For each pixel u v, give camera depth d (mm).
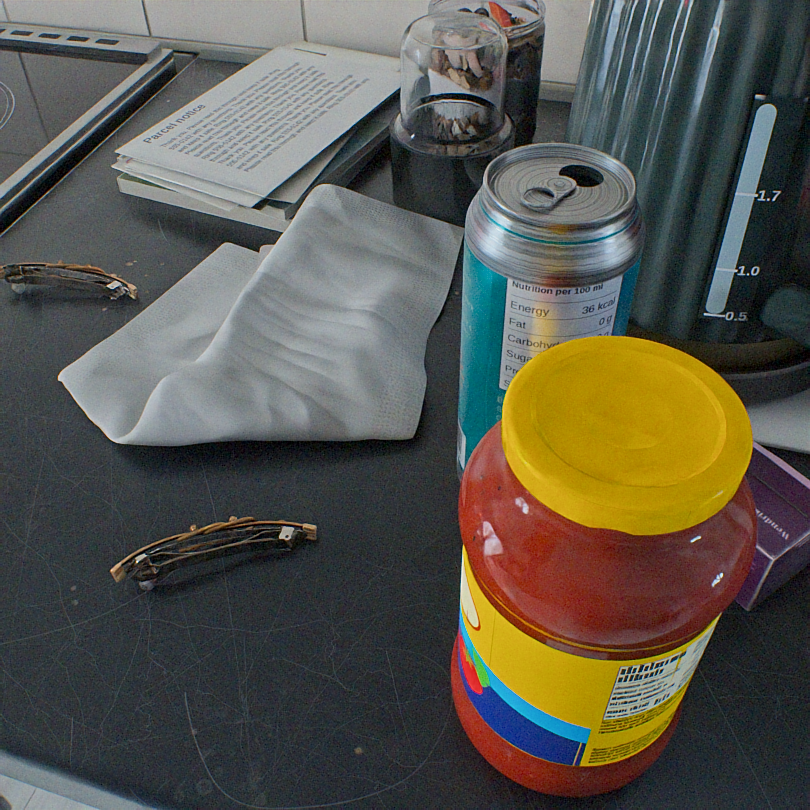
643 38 370
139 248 572
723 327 425
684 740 334
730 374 435
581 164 321
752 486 372
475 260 314
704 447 222
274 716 344
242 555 399
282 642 367
